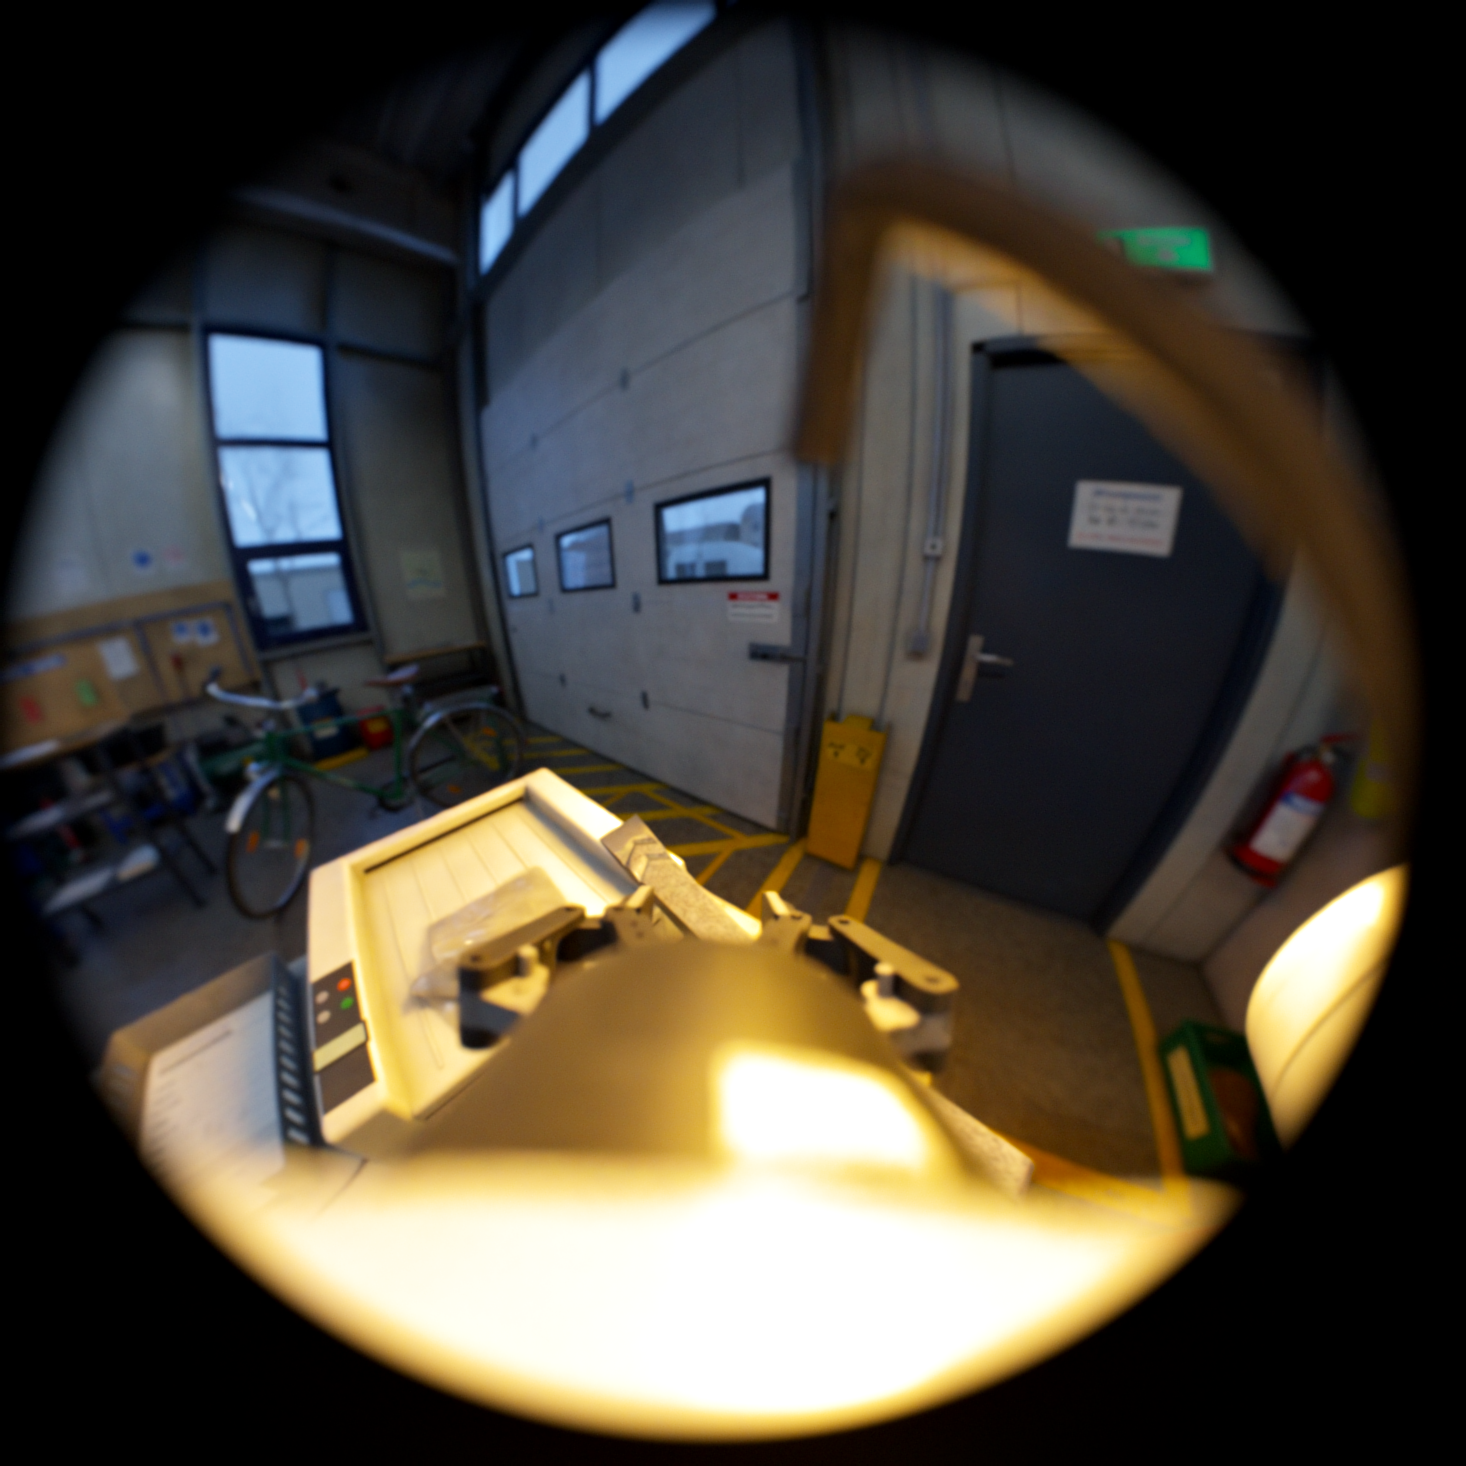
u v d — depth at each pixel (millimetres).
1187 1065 425
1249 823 546
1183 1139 324
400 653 3014
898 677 1215
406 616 3128
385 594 2907
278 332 1387
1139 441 572
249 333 1233
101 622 1021
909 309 750
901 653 1180
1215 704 625
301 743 2503
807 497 1120
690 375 1191
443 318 2216
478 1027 65
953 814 1272
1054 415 683
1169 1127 370
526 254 1506
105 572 1020
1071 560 796
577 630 2274
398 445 2584
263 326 1279
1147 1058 538
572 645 2372
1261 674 503
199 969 698
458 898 331
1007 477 827
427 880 350
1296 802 418
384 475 2579
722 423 1198
